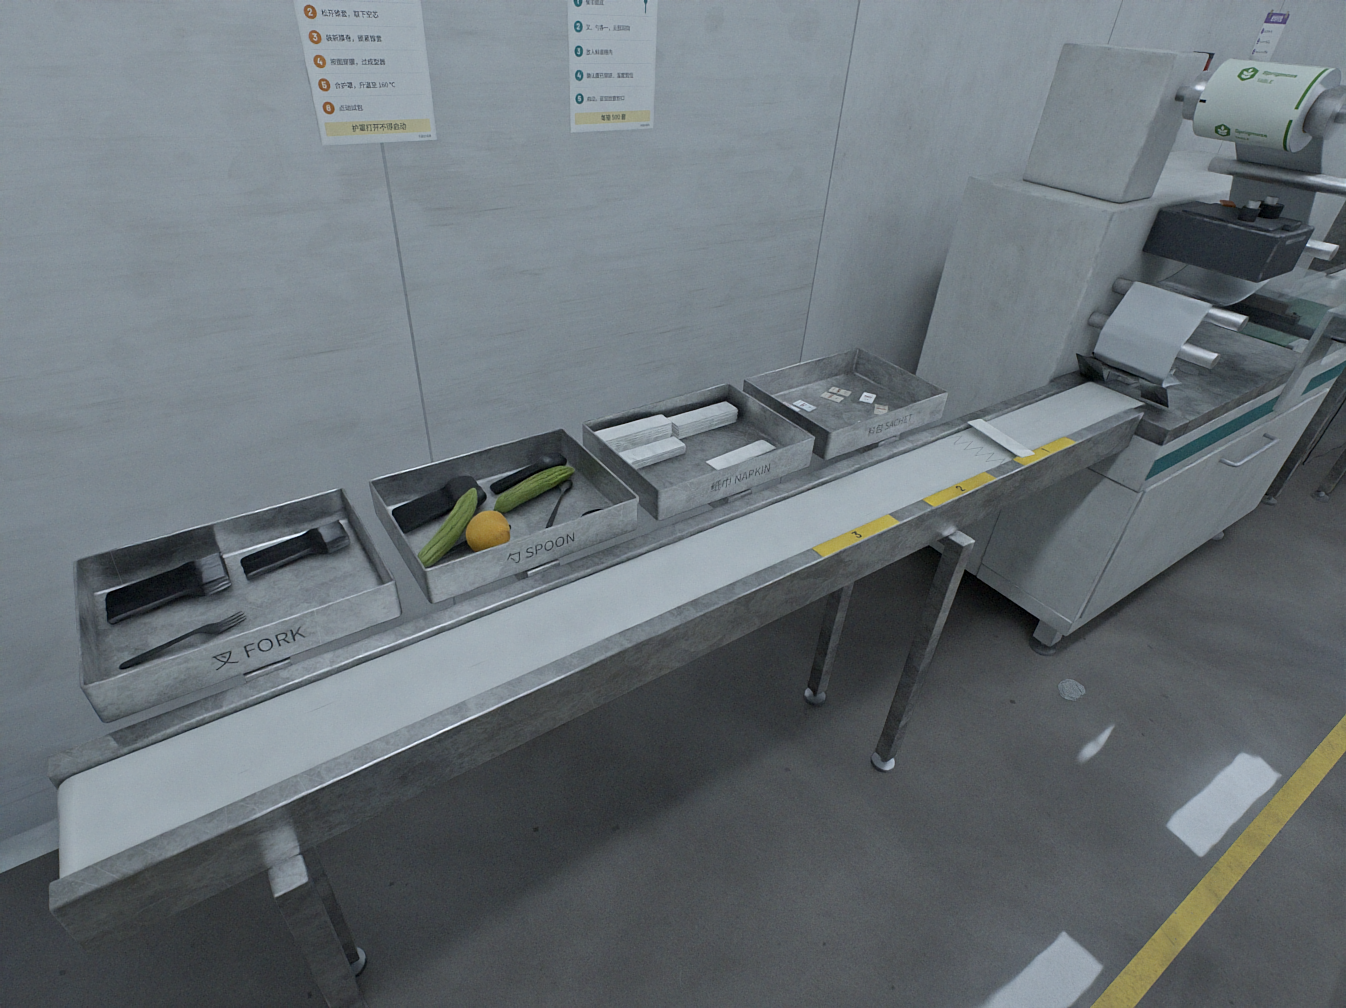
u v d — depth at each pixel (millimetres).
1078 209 1811
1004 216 1970
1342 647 2419
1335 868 1783
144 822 846
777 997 1494
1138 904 1687
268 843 878
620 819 1794
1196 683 2256
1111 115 1781
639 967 1526
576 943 1558
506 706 1001
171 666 937
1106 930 1635
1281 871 1770
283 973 1485
